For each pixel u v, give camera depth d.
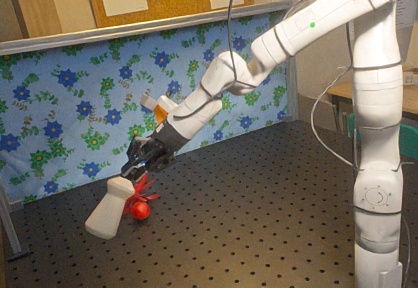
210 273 1.082
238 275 1.063
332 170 1.553
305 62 2.620
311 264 1.072
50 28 1.680
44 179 1.606
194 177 1.629
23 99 1.487
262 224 1.267
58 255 1.242
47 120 1.545
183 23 1.662
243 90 0.834
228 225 1.282
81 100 1.587
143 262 1.159
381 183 0.811
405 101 2.318
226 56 0.798
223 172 1.642
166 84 1.748
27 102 1.497
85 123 1.619
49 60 1.491
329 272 1.037
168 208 1.424
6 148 1.505
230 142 1.939
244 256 1.132
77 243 1.289
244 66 0.812
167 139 0.848
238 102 1.965
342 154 1.675
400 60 0.763
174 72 1.753
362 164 0.893
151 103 0.922
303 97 2.395
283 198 1.407
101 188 1.633
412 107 2.213
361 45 0.775
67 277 1.139
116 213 0.886
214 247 1.185
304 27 0.738
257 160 1.713
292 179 1.520
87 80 1.577
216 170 1.667
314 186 1.453
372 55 0.759
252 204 1.385
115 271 1.137
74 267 1.177
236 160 1.737
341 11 0.707
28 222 1.450
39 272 1.177
